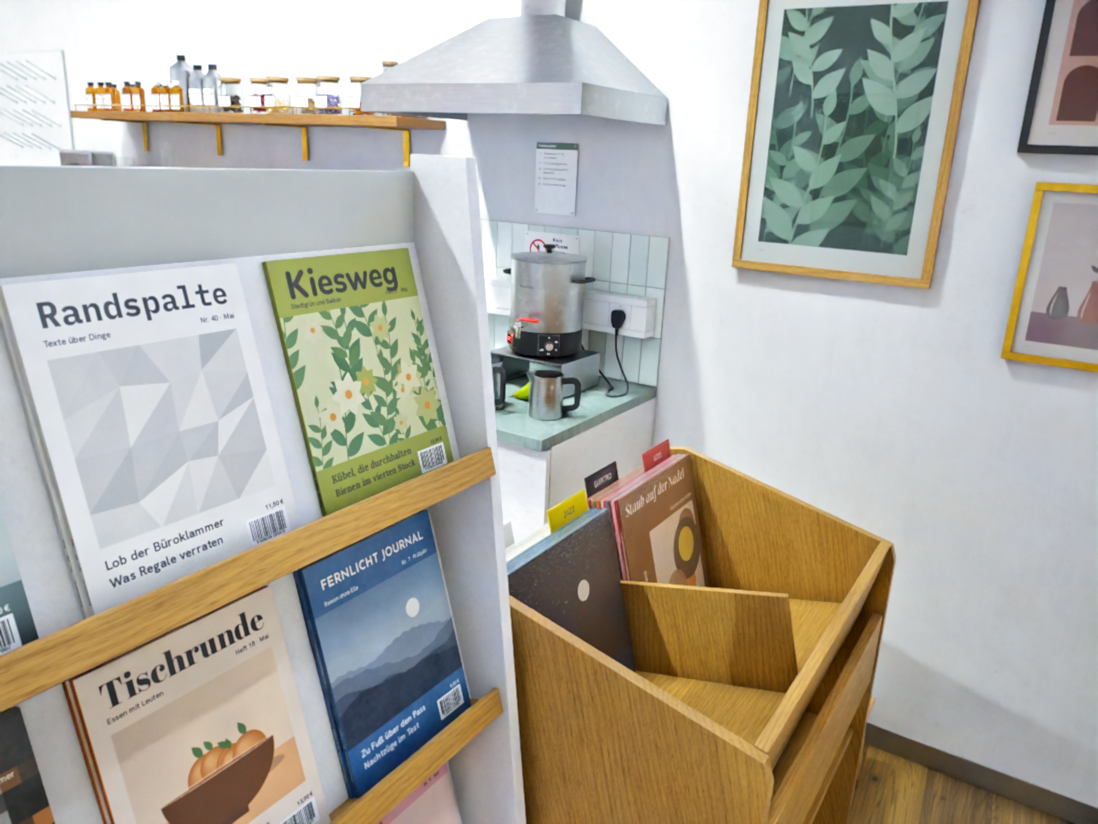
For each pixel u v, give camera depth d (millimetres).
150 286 726
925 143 1934
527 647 1144
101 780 729
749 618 1359
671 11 2209
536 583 1256
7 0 3888
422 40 2663
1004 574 2070
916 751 2293
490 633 1107
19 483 641
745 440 2367
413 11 2657
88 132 3768
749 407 2338
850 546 1610
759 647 1361
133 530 696
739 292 2279
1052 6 1741
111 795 735
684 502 1709
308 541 795
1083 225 1803
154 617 665
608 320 2437
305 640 935
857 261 2074
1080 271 1825
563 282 2264
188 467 742
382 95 2215
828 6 1980
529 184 2566
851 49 1974
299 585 926
